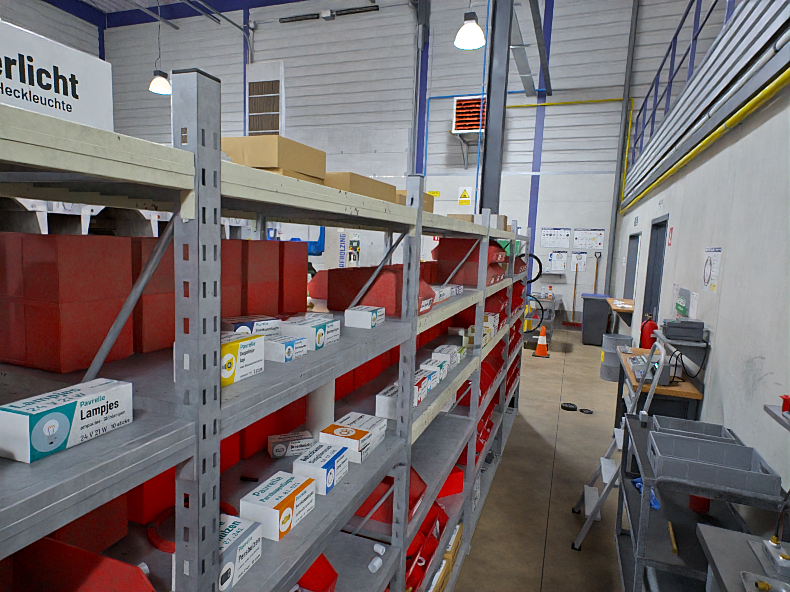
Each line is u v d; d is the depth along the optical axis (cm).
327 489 124.6
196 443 68.8
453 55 1145.4
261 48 1317.6
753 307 256.2
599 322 936.5
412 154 1188.3
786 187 229.0
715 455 222.9
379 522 180.7
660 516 245.0
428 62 1163.8
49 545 79.0
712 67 371.0
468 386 311.0
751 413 247.4
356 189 172.1
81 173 50.9
